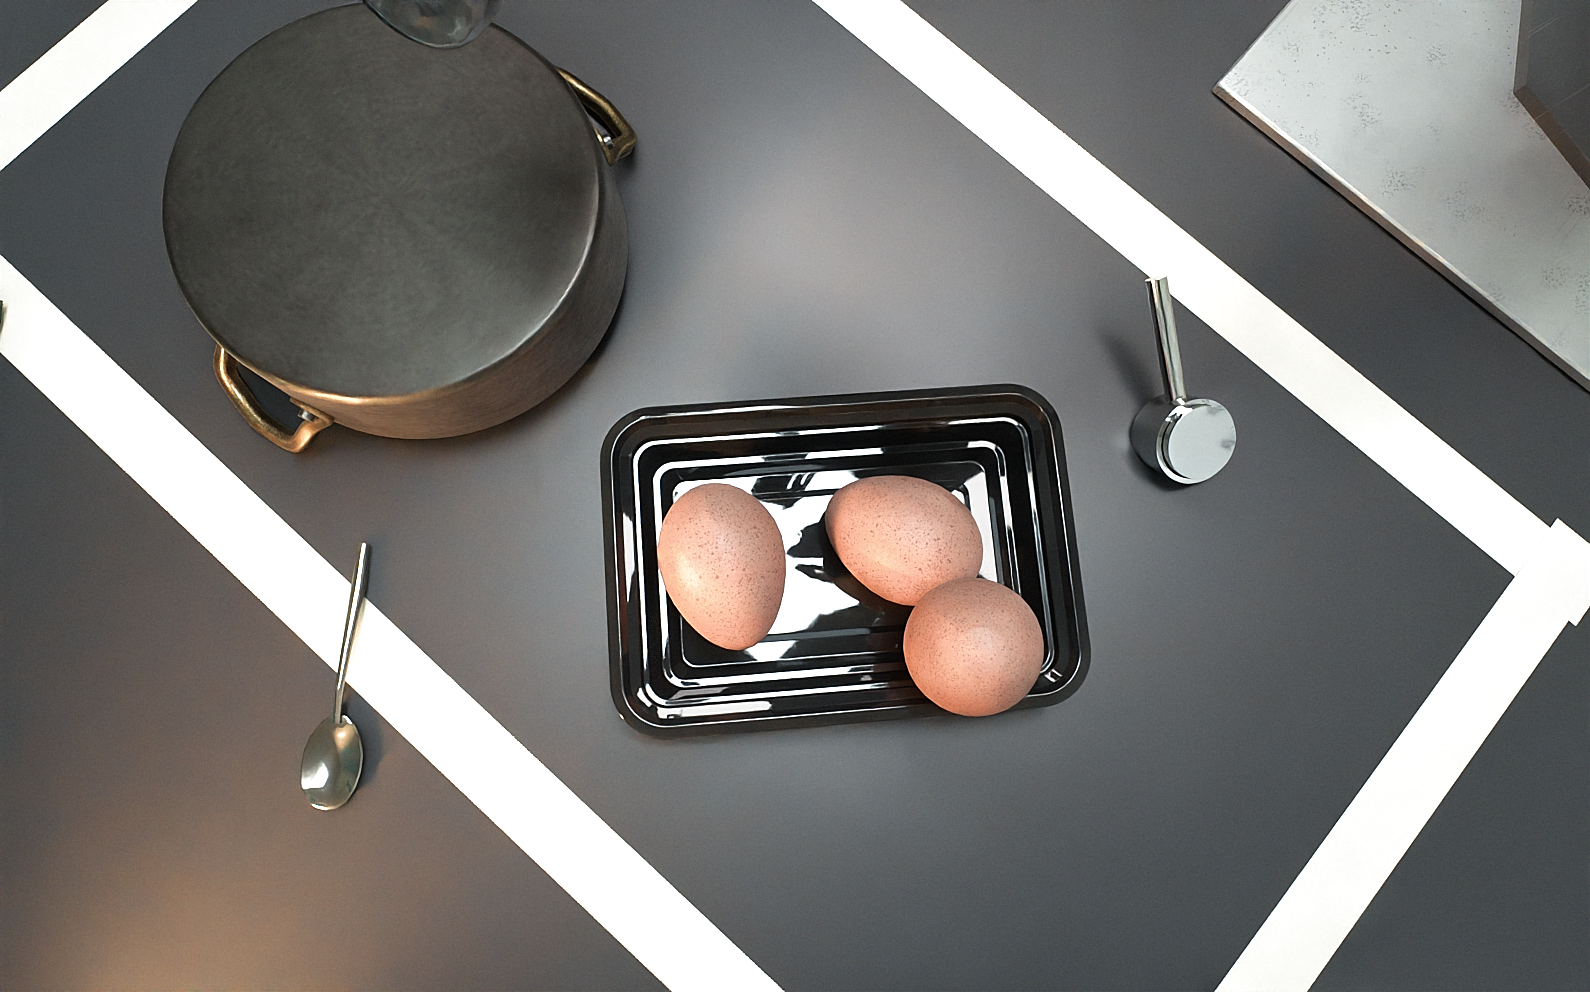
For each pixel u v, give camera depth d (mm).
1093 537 459
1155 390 474
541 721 433
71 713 424
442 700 432
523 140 402
